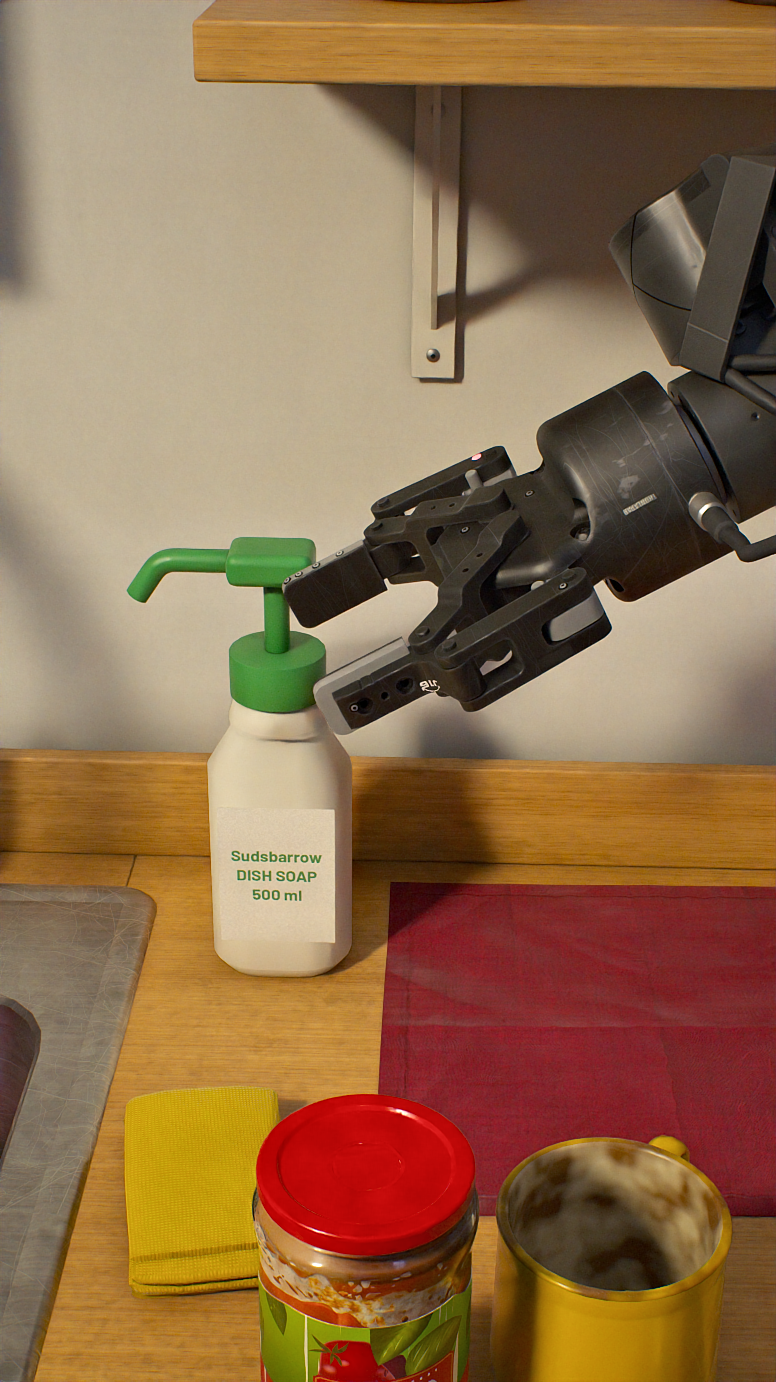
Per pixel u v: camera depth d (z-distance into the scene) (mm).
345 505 975
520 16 703
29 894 996
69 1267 753
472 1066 871
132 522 983
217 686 1024
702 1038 891
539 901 1000
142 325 937
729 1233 640
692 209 669
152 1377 701
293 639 888
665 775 1008
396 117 889
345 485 971
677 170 896
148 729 1036
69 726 1037
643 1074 866
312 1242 572
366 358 941
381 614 1002
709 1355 647
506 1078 863
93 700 1029
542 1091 855
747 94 880
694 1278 621
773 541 622
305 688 867
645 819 1020
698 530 669
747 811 1016
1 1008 916
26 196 910
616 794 1014
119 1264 754
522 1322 639
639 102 883
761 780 1008
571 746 1034
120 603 1004
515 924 979
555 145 893
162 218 913
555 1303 623
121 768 1016
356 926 978
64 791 1023
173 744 1040
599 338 933
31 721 1036
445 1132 611
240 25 683
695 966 947
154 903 993
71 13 873
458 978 935
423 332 927
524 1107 844
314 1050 882
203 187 906
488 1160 812
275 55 687
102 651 1016
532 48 684
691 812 1018
